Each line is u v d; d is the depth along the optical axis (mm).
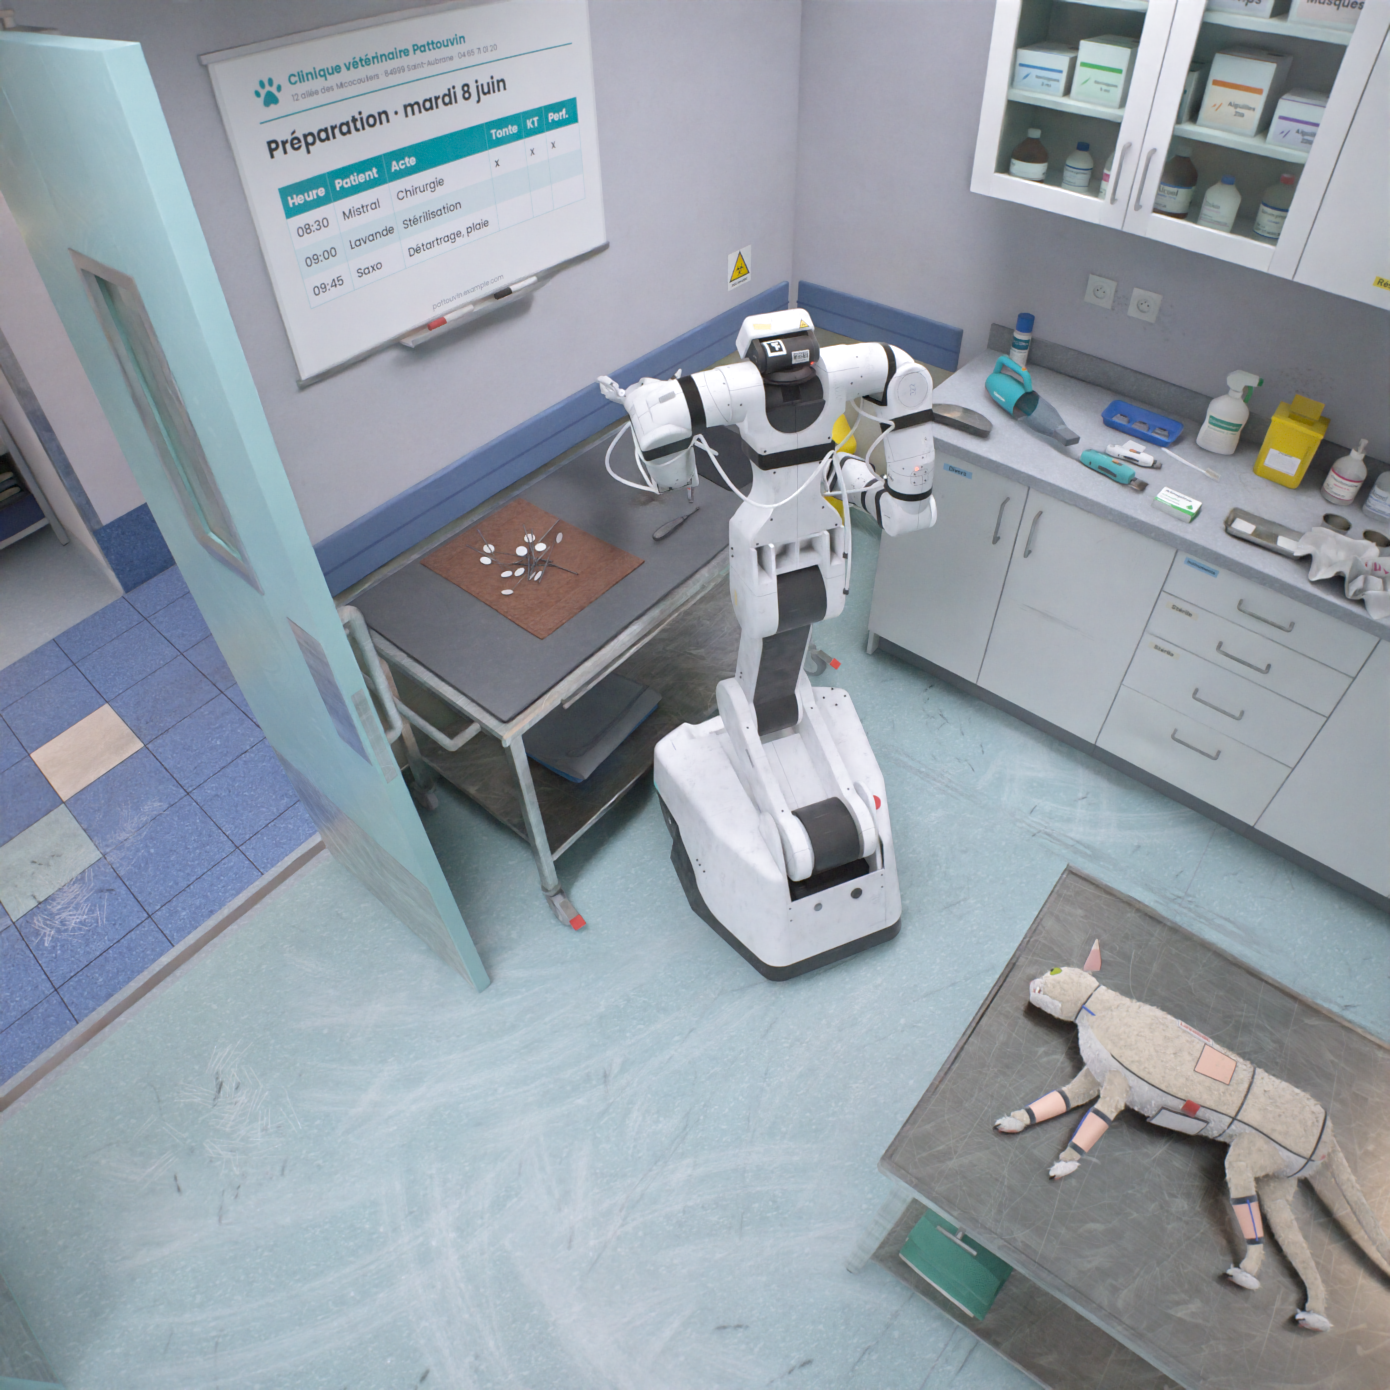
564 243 2176
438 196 1837
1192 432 2367
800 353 1548
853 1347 1660
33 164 1064
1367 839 2146
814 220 2848
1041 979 1278
